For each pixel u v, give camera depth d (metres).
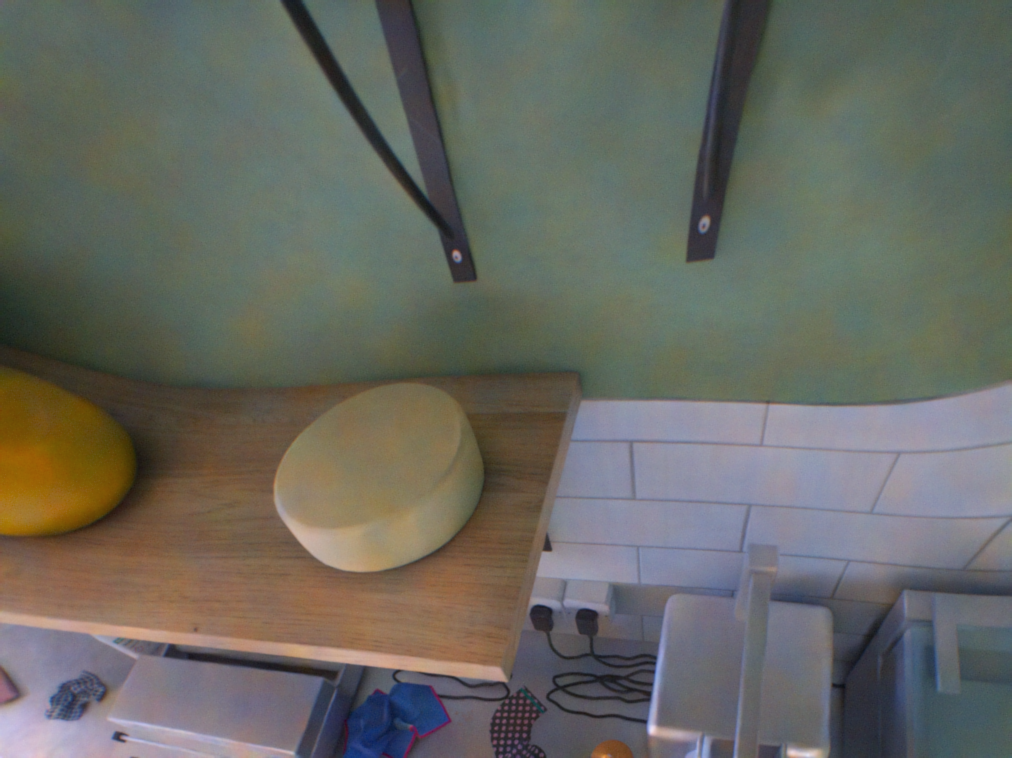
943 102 0.417
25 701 1.365
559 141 0.434
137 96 0.515
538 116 0.430
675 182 0.436
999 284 0.477
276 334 0.622
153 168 0.543
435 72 0.434
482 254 0.499
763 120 0.416
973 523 0.661
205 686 1.122
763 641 0.649
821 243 0.453
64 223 0.615
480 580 0.501
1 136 0.585
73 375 0.743
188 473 0.647
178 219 0.563
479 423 0.581
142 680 1.164
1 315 0.740
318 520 0.484
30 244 0.649
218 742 1.087
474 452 0.509
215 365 0.683
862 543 0.734
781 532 0.753
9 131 0.579
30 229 0.636
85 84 0.528
